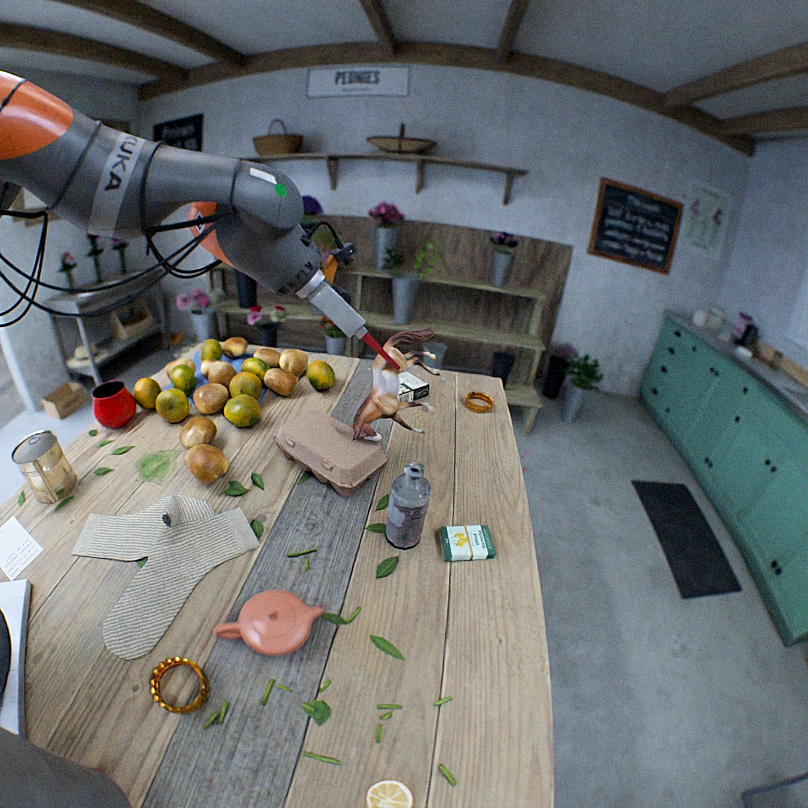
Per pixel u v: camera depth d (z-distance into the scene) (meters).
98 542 0.428
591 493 1.825
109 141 0.262
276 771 0.221
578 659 1.000
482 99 2.002
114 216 0.306
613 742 0.678
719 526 1.512
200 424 0.646
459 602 0.435
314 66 2.016
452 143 2.215
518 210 2.380
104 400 0.638
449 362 3.098
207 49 1.565
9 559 0.343
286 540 0.508
